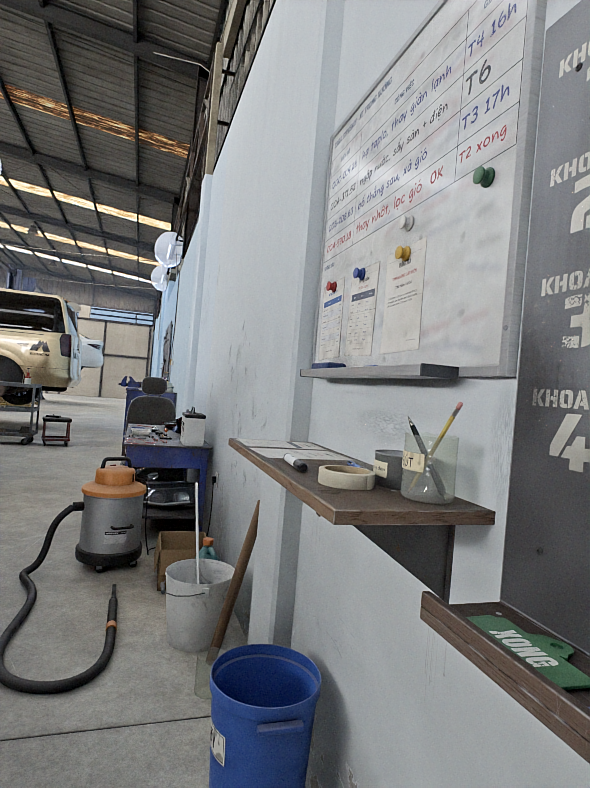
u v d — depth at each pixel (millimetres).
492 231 740
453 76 874
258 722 1036
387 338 1026
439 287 861
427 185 927
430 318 881
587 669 482
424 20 979
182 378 5985
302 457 1093
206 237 4615
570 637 528
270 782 1046
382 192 1107
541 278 608
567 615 533
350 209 1280
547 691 414
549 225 603
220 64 4718
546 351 591
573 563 532
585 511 523
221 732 1075
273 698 1272
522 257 685
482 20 806
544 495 576
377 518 647
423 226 929
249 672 1270
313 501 703
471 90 819
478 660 495
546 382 587
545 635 547
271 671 1278
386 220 1078
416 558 778
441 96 906
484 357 734
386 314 1039
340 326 1277
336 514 630
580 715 383
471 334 767
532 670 437
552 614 552
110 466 2691
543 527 574
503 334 692
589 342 535
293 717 1048
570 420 550
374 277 1109
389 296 1033
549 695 412
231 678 1241
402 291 983
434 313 870
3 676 1586
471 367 753
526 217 686
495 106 757
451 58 884
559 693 405
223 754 1069
